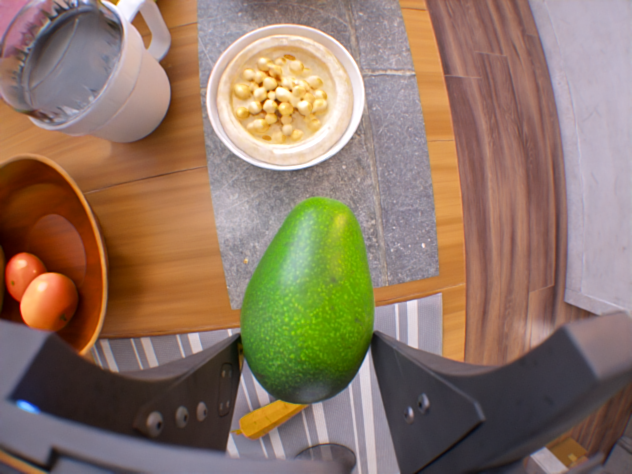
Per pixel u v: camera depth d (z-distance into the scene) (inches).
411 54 11.44
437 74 11.67
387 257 12.38
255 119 10.45
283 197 11.61
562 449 54.41
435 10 39.36
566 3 32.76
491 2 40.04
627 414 62.79
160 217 11.17
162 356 11.73
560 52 38.64
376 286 12.48
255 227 11.63
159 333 11.72
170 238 11.32
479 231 44.64
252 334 4.46
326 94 10.60
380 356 4.81
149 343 11.60
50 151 10.11
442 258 12.70
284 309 4.29
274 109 10.02
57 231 10.29
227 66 10.05
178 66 10.45
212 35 10.42
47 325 8.35
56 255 10.40
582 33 32.41
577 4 30.69
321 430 13.10
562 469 46.69
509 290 46.82
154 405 2.09
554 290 48.41
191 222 11.34
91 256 10.37
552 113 43.91
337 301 4.41
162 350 11.70
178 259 11.46
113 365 11.52
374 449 13.63
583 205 42.63
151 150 10.79
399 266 12.49
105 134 8.08
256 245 11.72
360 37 11.10
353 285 4.66
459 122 42.11
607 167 35.83
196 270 11.59
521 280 46.93
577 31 33.24
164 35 9.16
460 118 42.05
